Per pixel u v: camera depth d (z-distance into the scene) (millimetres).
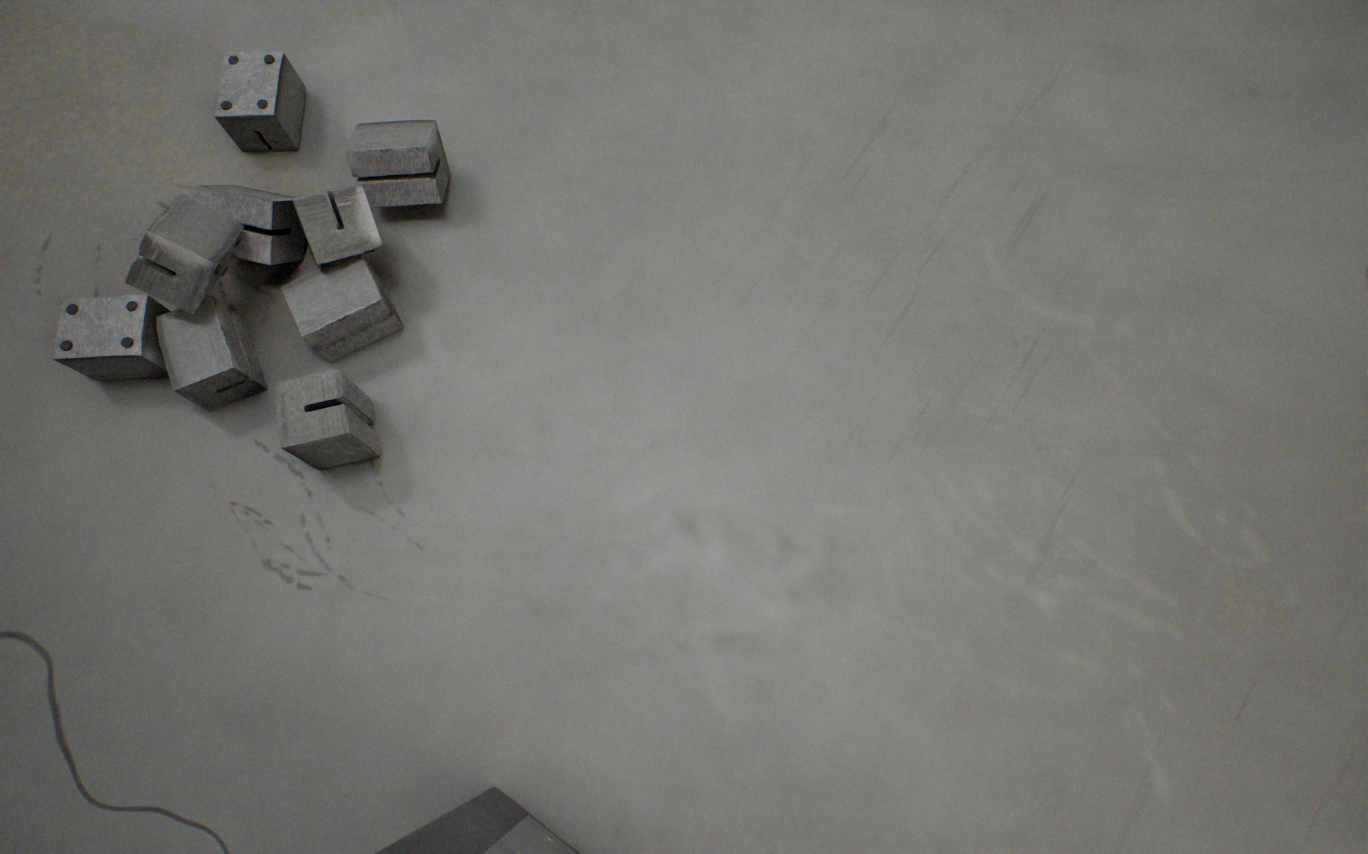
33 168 690
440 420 622
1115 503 595
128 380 635
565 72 708
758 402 621
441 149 658
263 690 569
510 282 653
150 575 592
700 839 538
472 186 678
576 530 596
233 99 650
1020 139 682
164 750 559
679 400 623
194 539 599
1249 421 610
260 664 574
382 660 573
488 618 579
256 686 569
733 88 701
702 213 668
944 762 548
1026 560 584
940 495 599
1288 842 533
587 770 550
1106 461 604
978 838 535
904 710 558
